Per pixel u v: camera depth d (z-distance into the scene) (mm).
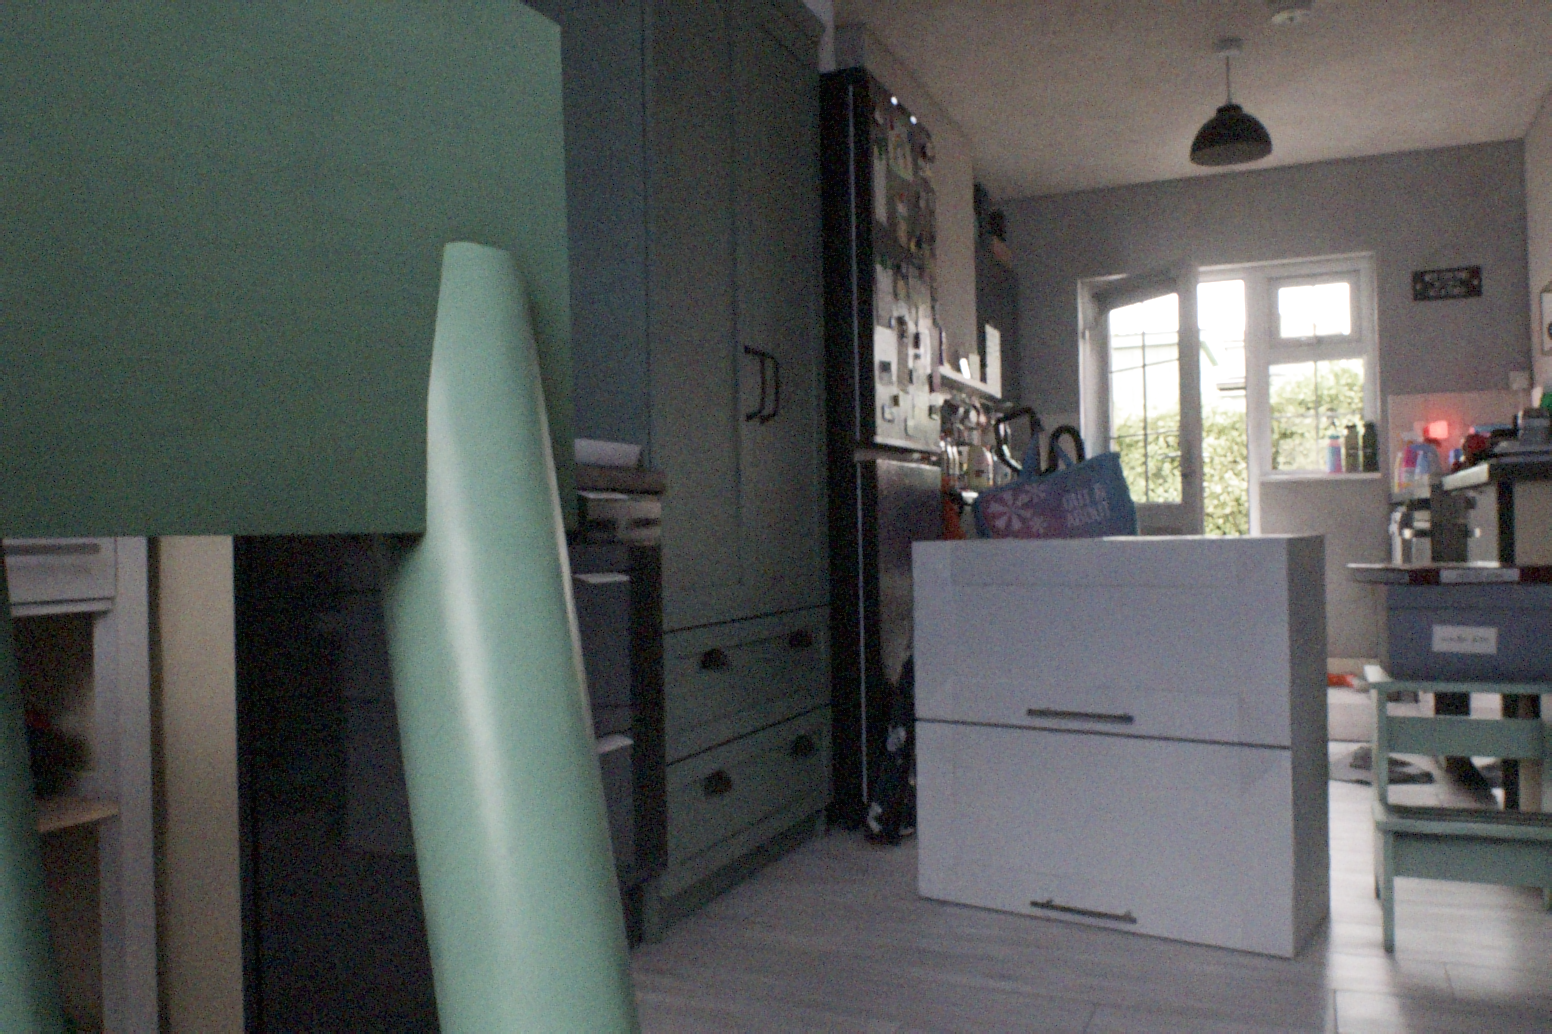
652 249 2359
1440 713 3639
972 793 2556
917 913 2516
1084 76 4807
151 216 133
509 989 163
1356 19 4275
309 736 1509
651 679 2295
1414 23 4312
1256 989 2055
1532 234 5495
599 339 2405
